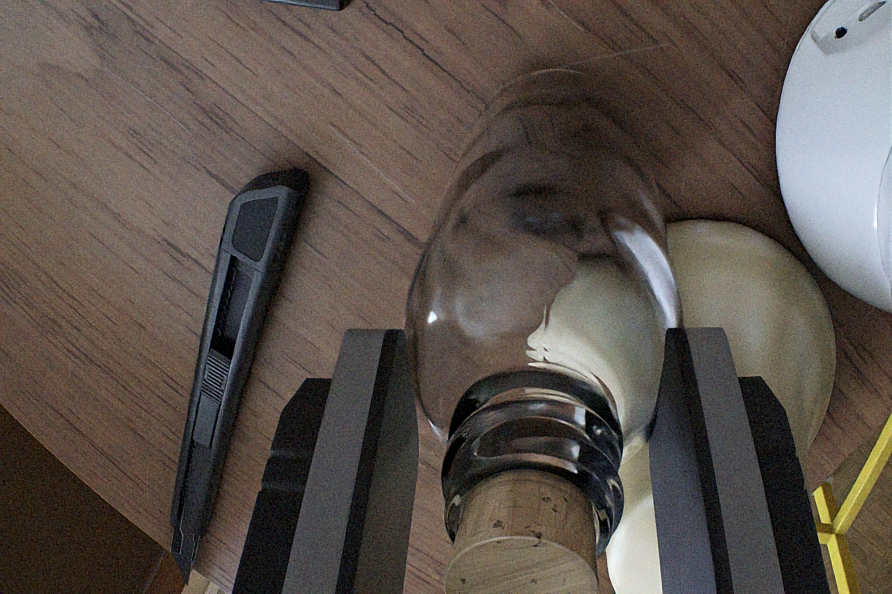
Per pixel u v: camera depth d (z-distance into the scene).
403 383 0.083
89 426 0.213
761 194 0.143
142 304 0.184
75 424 0.215
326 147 0.154
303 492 0.070
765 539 0.056
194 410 0.186
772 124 0.136
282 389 0.189
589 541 0.061
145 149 0.161
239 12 0.142
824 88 0.112
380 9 0.138
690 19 0.129
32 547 0.265
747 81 0.133
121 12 0.145
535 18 0.135
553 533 0.058
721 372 0.072
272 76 0.148
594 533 0.065
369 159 0.154
